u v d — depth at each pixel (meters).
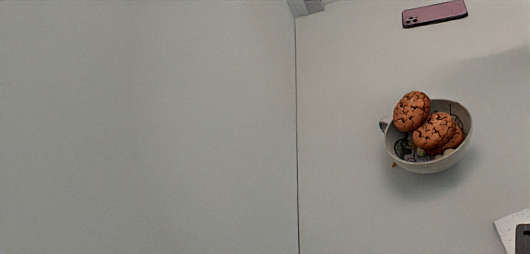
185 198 0.345
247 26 0.678
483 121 0.726
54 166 0.248
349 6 1.131
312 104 0.821
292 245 0.556
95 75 0.293
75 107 0.270
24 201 0.233
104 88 0.296
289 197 0.610
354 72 0.888
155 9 0.397
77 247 0.246
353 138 0.733
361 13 1.092
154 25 0.386
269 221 0.507
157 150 0.329
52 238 0.238
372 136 0.731
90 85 0.286
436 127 0.617
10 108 0.243
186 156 0.369
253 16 0.731
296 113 0.808
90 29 0.306
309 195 0.647
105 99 0.293
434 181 0.638
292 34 1.015
